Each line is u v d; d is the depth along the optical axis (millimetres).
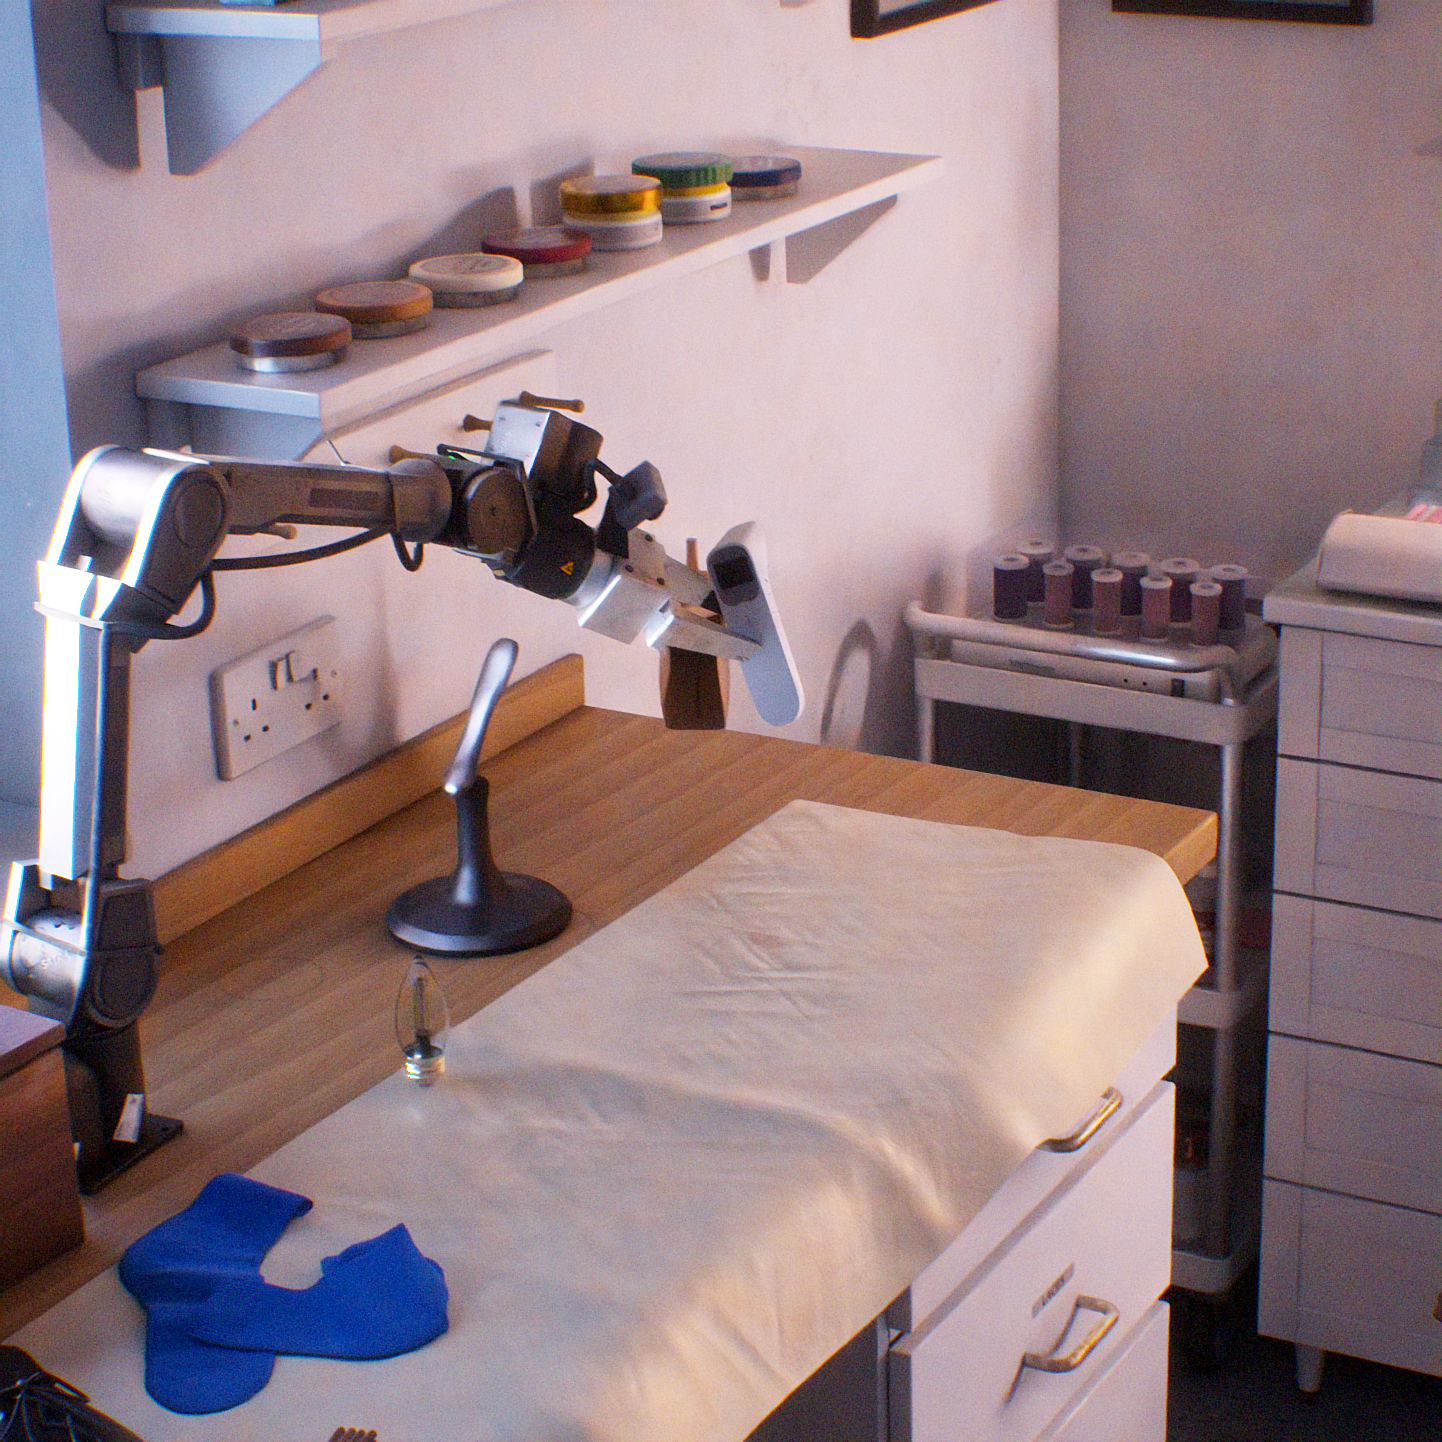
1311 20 3305
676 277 2539
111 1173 1998
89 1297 1864
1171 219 3474
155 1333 1809
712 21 2841
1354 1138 3198
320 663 2463
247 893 2413
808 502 3130
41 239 2145
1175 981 2392
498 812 2565
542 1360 1785
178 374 2223
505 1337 1811
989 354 3436
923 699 3294
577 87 2669
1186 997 3246
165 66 2176
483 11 2536
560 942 2325
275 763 2447
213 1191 1965
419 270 2400
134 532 1954
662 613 2291
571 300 2412
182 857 2364
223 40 2145
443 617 2615
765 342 3010
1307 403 3463
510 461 2190
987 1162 2058
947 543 3414
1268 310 3452
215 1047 2176
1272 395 3480
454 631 2632
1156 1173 2600
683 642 2312
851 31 3066
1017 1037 2185
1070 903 2351
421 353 2258
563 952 2308
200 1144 2044
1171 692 3165
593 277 2473
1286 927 3159
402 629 2567
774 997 2222
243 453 2247
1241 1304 3581
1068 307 3567
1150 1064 2550
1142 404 3560
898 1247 2001
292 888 2431
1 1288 1870
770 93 2949
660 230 2580
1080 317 3564
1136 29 3425
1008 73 3377
